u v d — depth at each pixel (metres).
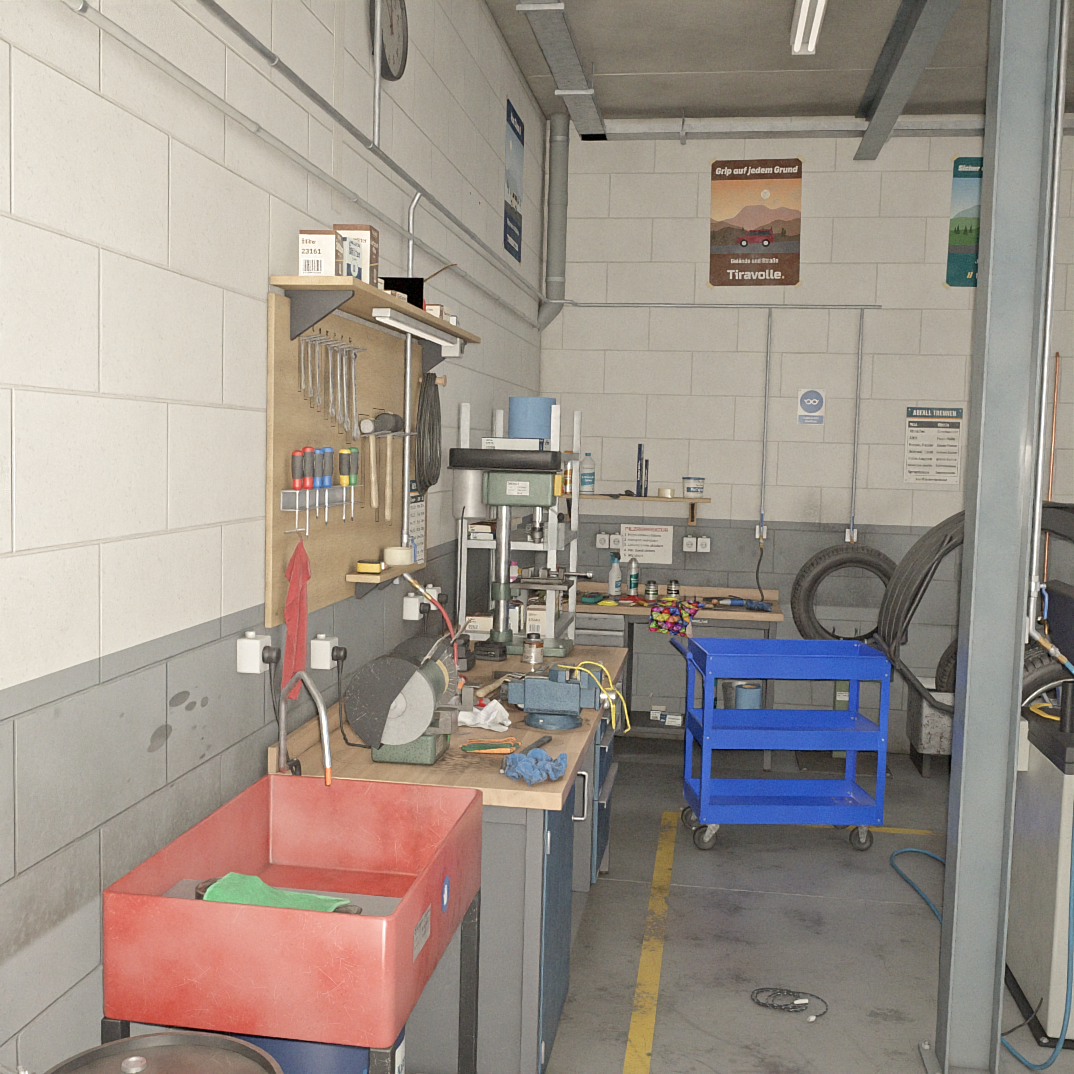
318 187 2.996
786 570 6.642
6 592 1.735
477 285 4.815
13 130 1.708
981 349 3.035
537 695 3.279
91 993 2.021
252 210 2.584
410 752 2.841
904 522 6.524
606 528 6.784
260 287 2.646
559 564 6.841
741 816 4.881
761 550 6.506
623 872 4.647
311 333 2.935
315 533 3.021
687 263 6.608
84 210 1.906
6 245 1.702
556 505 4.658
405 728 2.766
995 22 3.004
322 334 3.016
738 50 5.418
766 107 6.302
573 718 3.278
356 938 1.878
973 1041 3.186
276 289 2.741
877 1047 3.316
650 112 6.456
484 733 3.176
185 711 2.347
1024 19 2.986
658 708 6.680
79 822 1.963
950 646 6.267
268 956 1.904
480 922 2.765
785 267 6.526
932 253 6.402
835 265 6.485
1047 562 6.401
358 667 3.495
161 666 2.237
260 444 2.681
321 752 2.936
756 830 5.208
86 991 2.004
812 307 6.453
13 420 1.736
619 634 6.219
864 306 6.410
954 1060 3.197
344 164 3.191
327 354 3.060
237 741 2.614
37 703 1.827
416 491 4.020
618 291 6.679
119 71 1.998
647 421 6.705
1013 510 3.074
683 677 6.775
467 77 4.635
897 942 4.041
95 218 1.941
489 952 2.767
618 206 6.645
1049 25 2.970
